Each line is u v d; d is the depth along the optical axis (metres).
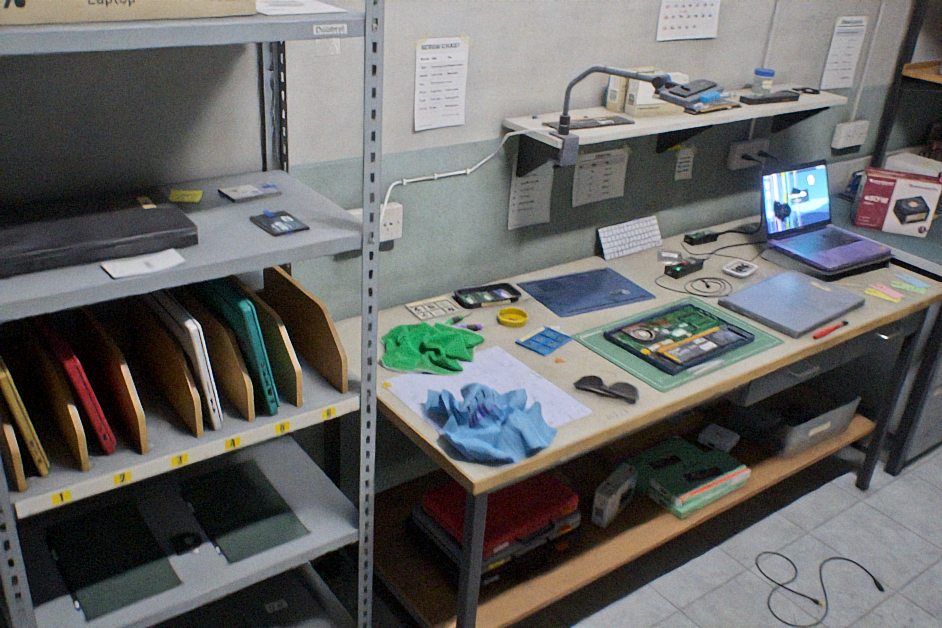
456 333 2.085
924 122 3.610
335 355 1.776
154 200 1.609
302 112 1.923
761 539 2.741
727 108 2.511
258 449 2.190
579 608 2.431
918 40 3.324
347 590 2.430
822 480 3.038
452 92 2.138
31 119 1.605
